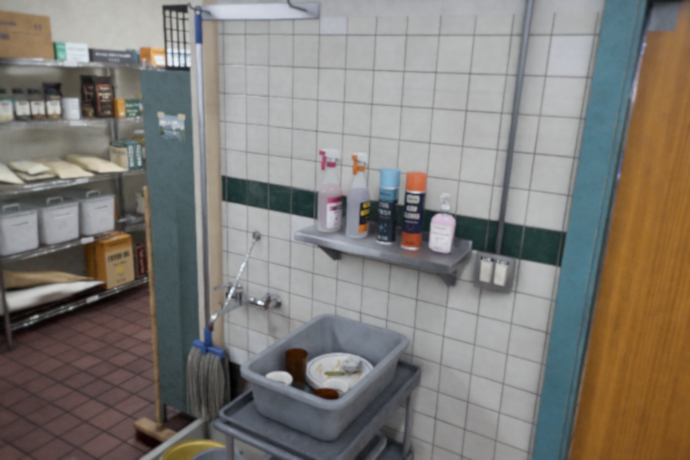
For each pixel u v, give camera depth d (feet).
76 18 13.305
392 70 5.796
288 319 7.303
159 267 8.776
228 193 7.359
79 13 13.348
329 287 6.841
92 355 11.721
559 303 5.380
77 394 10.337
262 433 5.018
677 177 4.858
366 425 5.312
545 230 5.354
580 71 4.904
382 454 6.557
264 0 6.413
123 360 11.569
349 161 6.301
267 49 6.540
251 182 7.114
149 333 12.769
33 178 11.685
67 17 13.114
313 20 6.144
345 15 5.934
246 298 7.293
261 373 5.527
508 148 5.275
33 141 12.918
